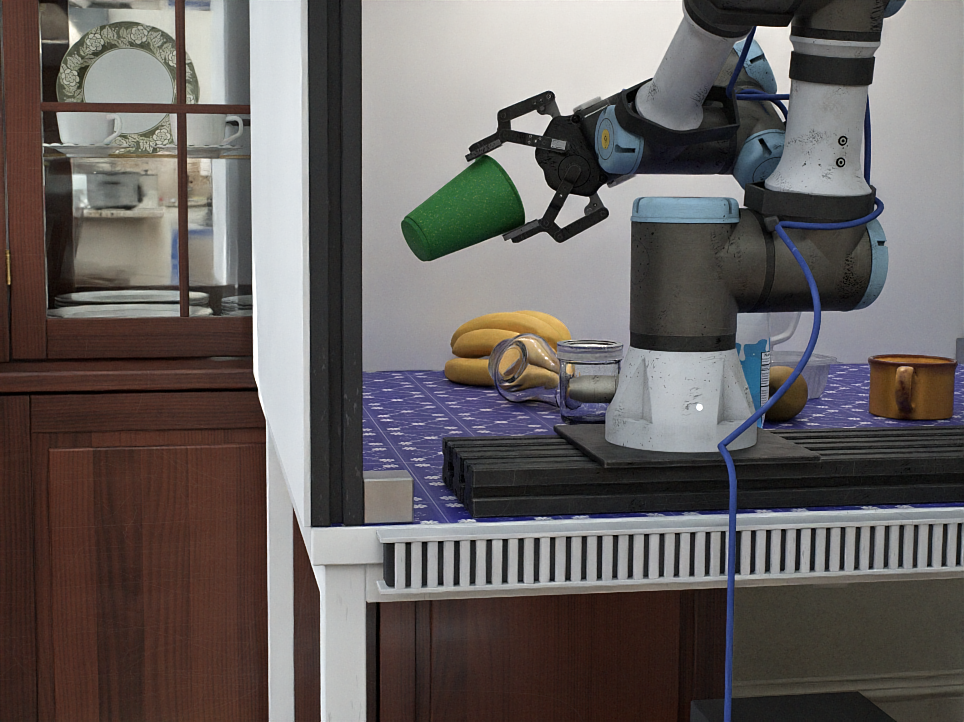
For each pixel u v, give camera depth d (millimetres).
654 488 1301
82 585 2303
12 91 2301
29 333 2345
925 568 1297
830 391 2024
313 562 1239
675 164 1455
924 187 2306
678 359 1319
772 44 2241
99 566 2304
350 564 1254
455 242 1569
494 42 2172
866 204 1351
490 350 2038
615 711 2475
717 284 1319
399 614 2392
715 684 2498
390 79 2153
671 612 2473
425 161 2174
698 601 2477
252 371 2302
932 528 1299
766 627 3028
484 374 2022
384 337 2193
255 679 2365
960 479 1348
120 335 2369
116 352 2371
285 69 1370
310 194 1206
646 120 1411
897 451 1355
